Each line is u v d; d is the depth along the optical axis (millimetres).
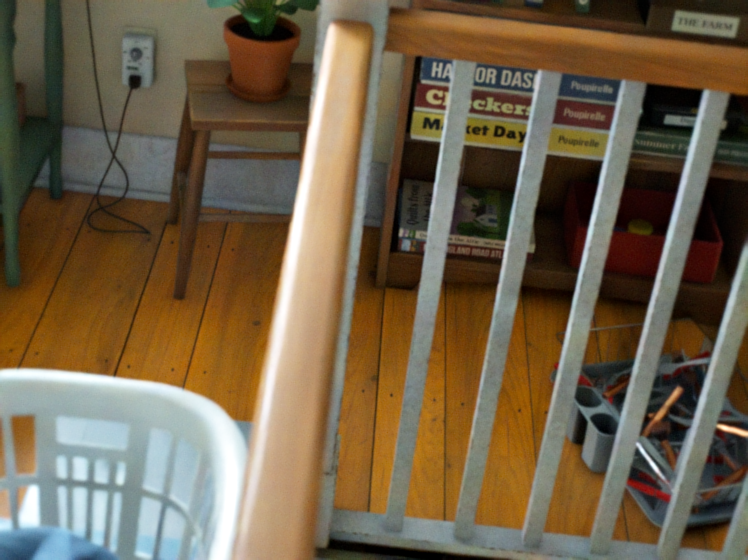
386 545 2350
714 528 2477
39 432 1507
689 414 2750
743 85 1888
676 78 1887
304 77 2919
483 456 2256
